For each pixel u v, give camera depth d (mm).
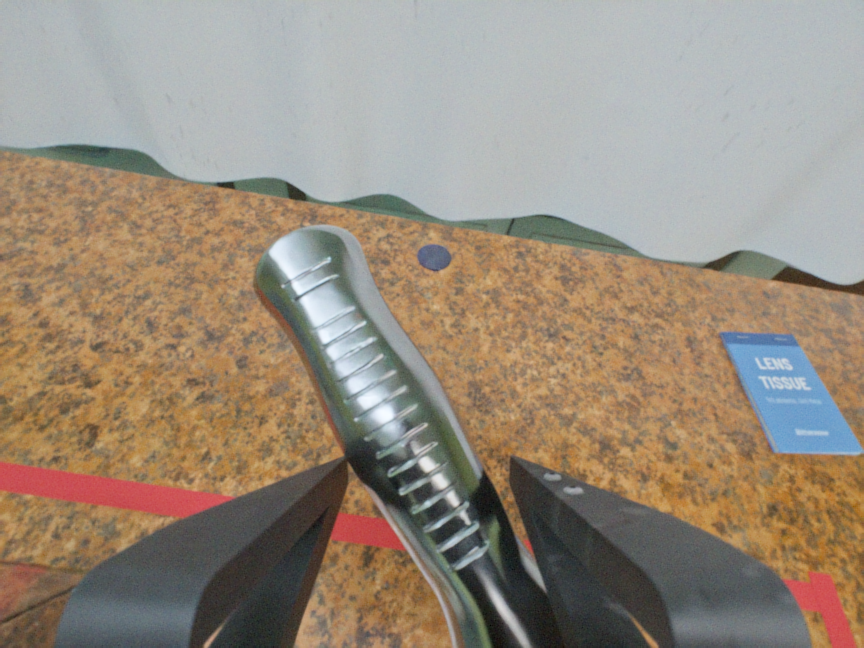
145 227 373
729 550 71
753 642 59
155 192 398
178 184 407
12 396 281
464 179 380
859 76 276
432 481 114
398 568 250
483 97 320
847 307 411
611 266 408
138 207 386
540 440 303
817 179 367
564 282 390
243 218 392
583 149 375
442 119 340
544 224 686
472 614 109
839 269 418
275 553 86
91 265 345
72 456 265
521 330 355
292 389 305
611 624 92
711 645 59
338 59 312
